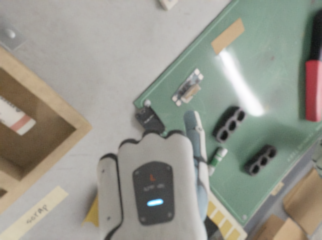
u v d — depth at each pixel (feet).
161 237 0.408
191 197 0.457
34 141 0.829
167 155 0.529
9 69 0.668
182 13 1.010
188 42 1.052
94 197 1.014
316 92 1.392
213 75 1.144
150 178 0.487
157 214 0.435
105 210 0.471
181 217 0.429
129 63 0.953
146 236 0.413
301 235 5.023
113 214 0.458
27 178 0.761
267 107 1.352
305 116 1.501
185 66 1.064
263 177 1.466
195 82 1.096
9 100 0.775
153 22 0.962
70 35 0.842
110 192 0.489
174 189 0.468
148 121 1.024
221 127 1.197
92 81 0.904
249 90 1.267
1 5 0.756
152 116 1.028
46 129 0.836
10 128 0.792
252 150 1.379
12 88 0.771
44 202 0.928
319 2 1.321
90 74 0.896
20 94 0.783
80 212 1.001
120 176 0.508
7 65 0.664
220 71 1.157
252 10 1.156
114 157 0.551
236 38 1.153
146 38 0.963
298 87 1.417
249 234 5.509
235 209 1.418
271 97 1.347
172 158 0.521
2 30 0.762
